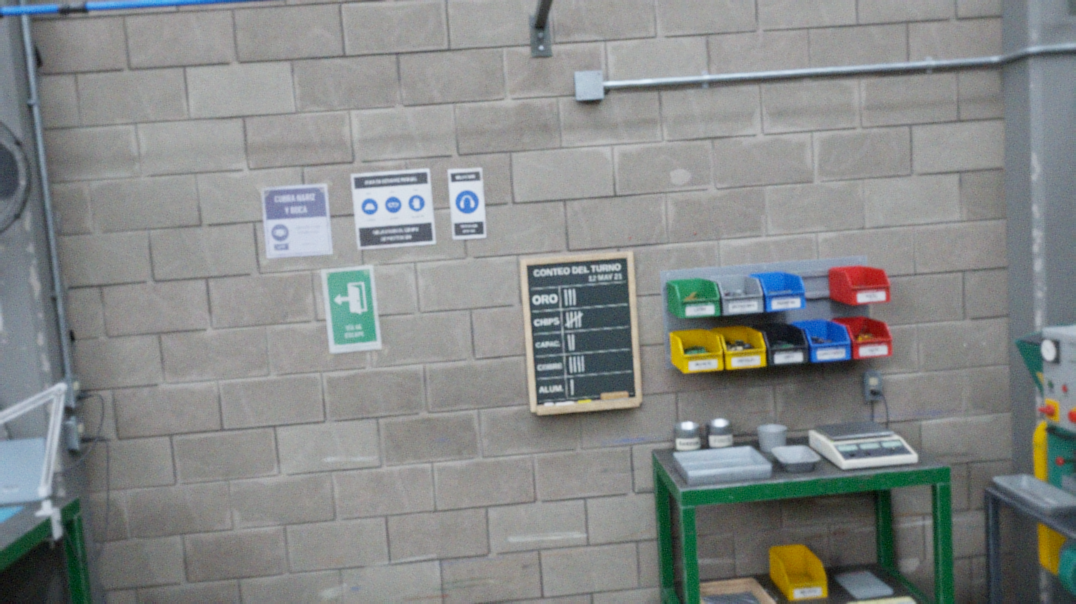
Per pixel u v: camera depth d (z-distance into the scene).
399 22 3.380
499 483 3.563
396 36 3.384
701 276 3.537
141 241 3.393
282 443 3.492
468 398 3.525
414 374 3.502
